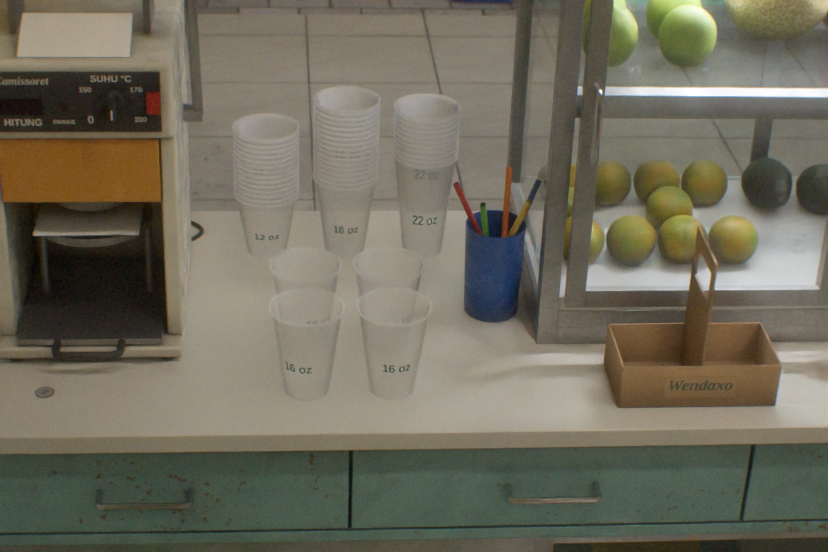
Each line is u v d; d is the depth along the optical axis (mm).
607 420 2006
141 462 1978
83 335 2071
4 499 1991
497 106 4967
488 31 5515
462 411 2013
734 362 2126
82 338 2065
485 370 2096
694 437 2003
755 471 2050
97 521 2016
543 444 1992
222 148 4643
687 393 2025
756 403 2041
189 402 2010
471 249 2158
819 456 2046
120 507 1967
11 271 2046
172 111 1939
